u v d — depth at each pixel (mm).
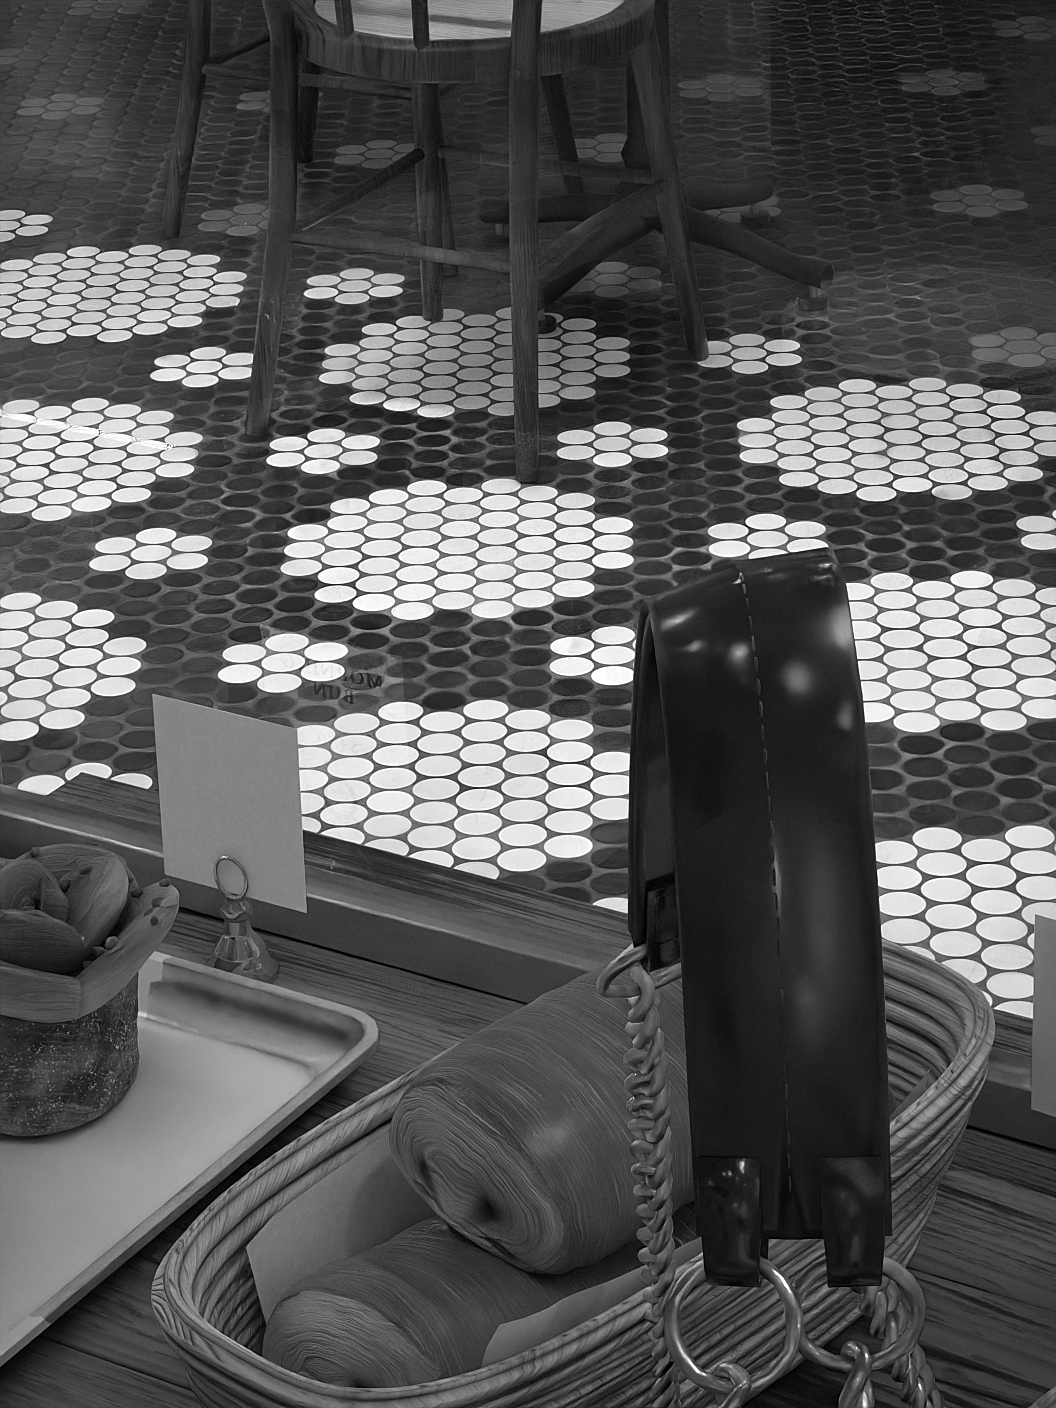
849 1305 1129
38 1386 1127
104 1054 1246
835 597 519
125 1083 1266
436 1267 1036
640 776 575
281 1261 1074
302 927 1370
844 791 510
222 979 1315
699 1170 517
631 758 575
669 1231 668
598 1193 1036
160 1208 1181
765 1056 512
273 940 1377
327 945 1367
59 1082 1237
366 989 1341
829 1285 517
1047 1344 1129
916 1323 522
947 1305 1149
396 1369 1013
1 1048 1228
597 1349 1007
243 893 1334
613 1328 1007
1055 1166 1219
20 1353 1143
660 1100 640
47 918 1222
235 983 1312
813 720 512
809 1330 1110
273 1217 1073
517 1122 1035
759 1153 515
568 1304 1008
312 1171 1095
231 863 1334
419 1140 1055
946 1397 1106
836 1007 510
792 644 515
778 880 510
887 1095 512
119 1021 1251
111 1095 1256
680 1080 1064
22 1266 1183
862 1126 513
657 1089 636
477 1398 983
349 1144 1107
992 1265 1168
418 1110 1054
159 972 1328
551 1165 1031
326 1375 1025
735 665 516
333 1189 1092
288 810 1310
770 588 522
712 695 515
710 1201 517
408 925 1342
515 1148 1031
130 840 1406
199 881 1346
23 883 1244
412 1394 978
